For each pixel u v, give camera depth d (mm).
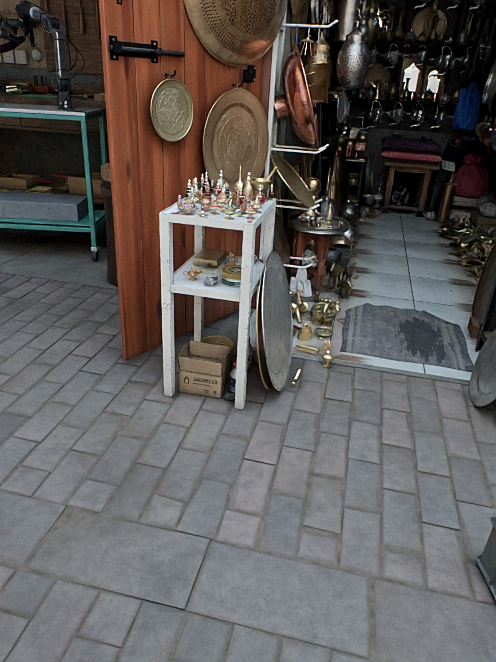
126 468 1494
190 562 1217
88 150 2752
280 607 1126
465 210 4556
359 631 1087
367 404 1855
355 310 2600
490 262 2677
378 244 3703
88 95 3292
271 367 1787
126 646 1034
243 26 1806
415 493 1467
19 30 3559
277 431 1688
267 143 2186
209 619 1094
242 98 1994
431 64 4557
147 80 1660
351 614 1121
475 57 3953
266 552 1259
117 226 1756
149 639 1049
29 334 2196
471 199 4406
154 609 1109
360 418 1777
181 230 2002
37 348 2096
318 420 1759
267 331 1750
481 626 1112
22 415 1697
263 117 2119
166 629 1069
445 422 1781
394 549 1288
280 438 1658
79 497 1383
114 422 1687
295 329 2377
